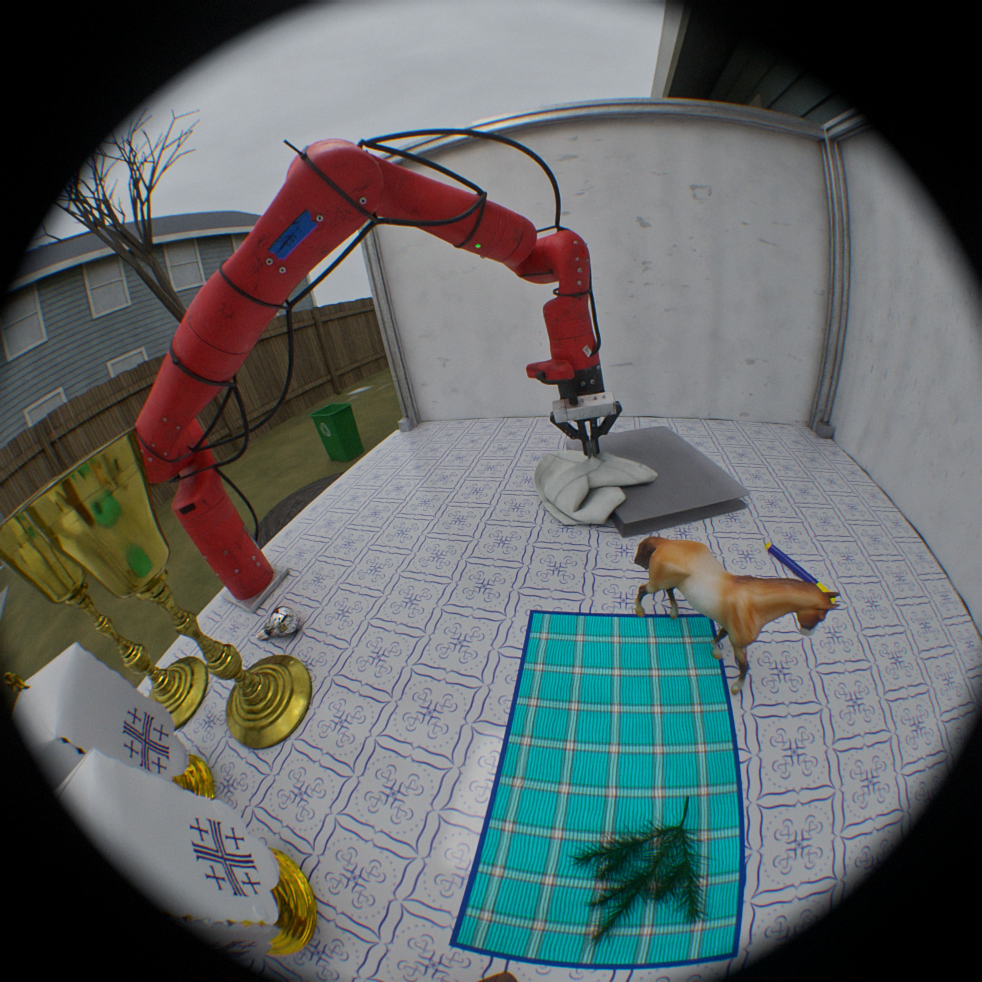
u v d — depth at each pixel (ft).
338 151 0.567
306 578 1.748
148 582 0.644
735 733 0.781
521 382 3.107
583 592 1.425
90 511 0.454
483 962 0.358
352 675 1.211
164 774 0.561
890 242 0.894
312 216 0.683
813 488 1.684
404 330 3.123
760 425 2.513
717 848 0.511
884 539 1.186
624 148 1.677
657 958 0.286
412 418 3.508
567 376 1.475
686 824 0.603
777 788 0.589
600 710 0.973
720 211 1.742
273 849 0.601
